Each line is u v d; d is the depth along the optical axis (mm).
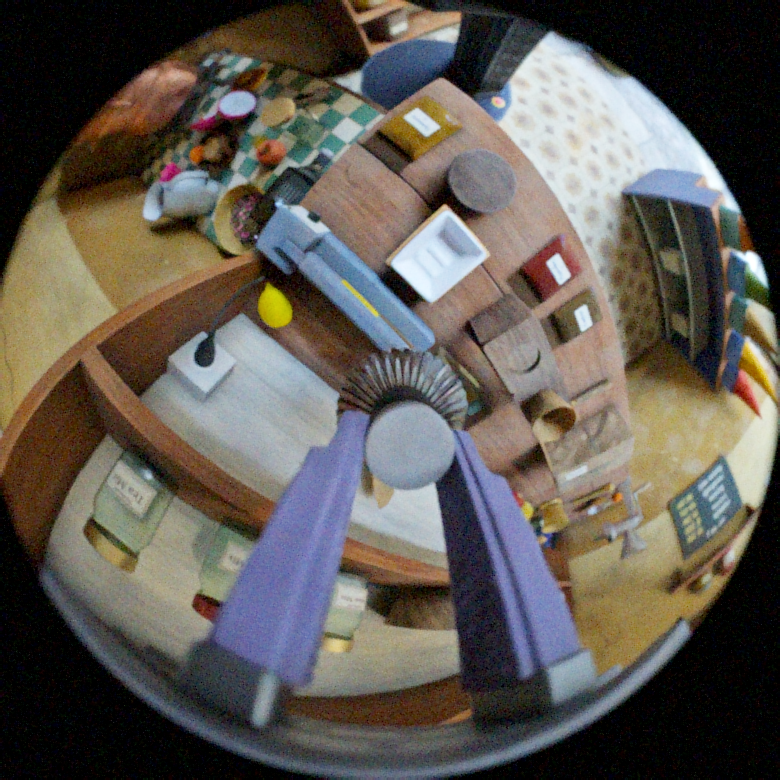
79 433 101
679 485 488
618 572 533
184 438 254
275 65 145
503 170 204
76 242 130
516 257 315
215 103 193
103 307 201
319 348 477
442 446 78
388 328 330
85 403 104
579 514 860
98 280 193
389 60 295
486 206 242
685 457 520
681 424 620
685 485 450
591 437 445
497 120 434
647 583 344
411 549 436
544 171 656
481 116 178
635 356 1098
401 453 79
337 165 262
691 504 357
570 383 436
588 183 605
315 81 204
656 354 945
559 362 412
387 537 415
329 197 297
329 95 228
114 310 220
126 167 215
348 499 54
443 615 212
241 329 424
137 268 275
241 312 437
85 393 101
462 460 77
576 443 469
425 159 245
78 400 92
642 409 919
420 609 231
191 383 276
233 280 295
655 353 956
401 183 274
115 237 228
